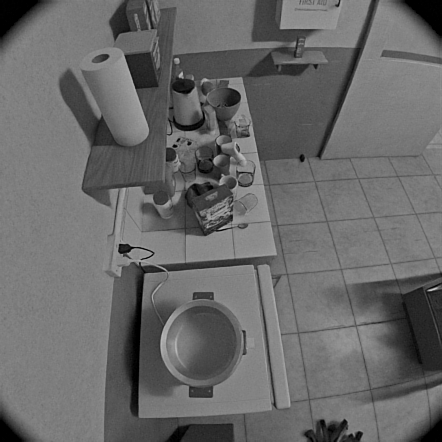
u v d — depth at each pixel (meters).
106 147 0.692
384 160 2.258
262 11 1.231
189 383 0.661
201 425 1.355
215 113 1.296
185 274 0.977
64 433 0.440
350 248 1.867
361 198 2.070
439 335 1.270
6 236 0.380
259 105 1.778
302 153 2.246
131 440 0.748
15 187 0.407
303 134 2.046
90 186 0.630
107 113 0.590
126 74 0.541
